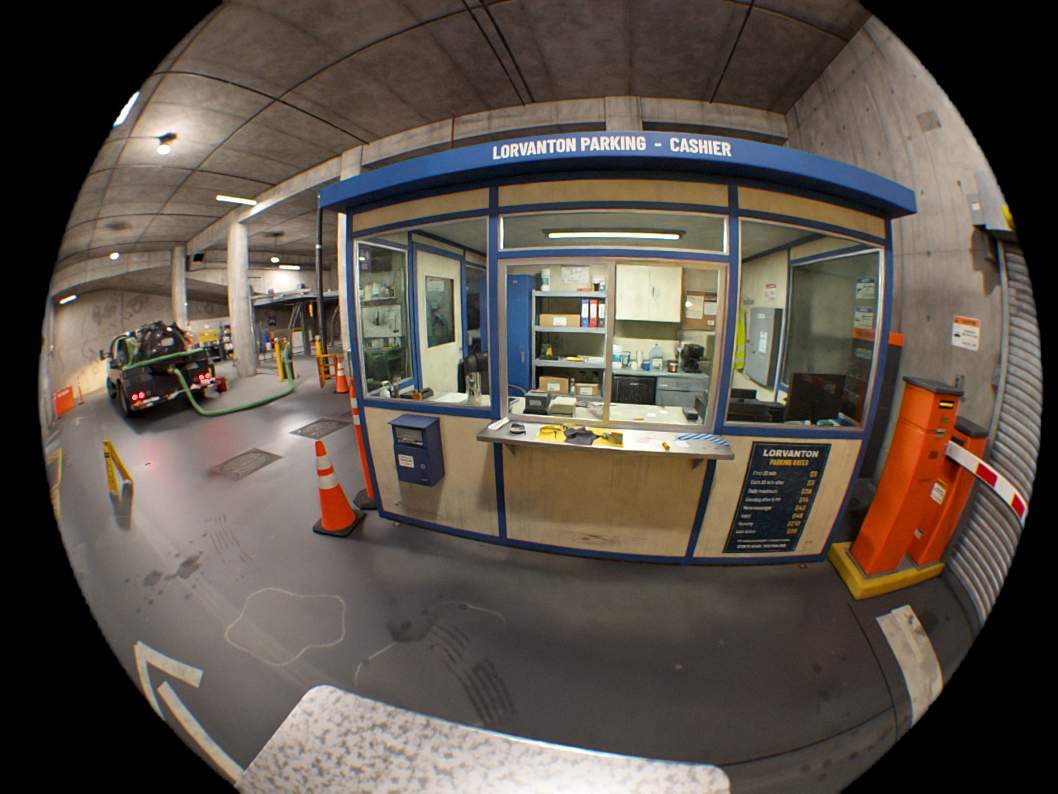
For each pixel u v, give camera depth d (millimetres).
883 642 839
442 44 2742
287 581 1530
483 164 1388
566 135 1272
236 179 4856
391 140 5055
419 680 1107
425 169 1451
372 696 973
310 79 2739
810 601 1347
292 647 1100
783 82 2673
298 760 201
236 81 1979
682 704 966
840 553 1524
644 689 1076
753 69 2648
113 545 995
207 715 446
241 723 545
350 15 1778
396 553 1965
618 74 3469
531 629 1454
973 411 1097
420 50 2789
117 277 5779
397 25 2203
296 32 1681
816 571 1560
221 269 10213
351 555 1881
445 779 253
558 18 2378
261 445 3426
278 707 743
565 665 1239
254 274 12084
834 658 922
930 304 1602
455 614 1527
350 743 275
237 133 3238
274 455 3200
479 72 3467
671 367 3598
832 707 660
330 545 1941
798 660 1007
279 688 844
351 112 3932
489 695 1073
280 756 190
